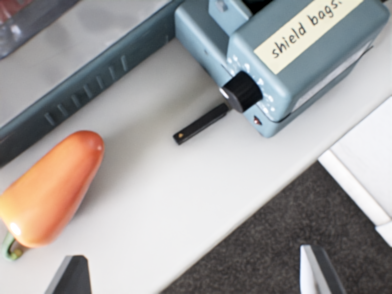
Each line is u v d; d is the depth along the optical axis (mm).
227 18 373
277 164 430
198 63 446
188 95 440
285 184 449
